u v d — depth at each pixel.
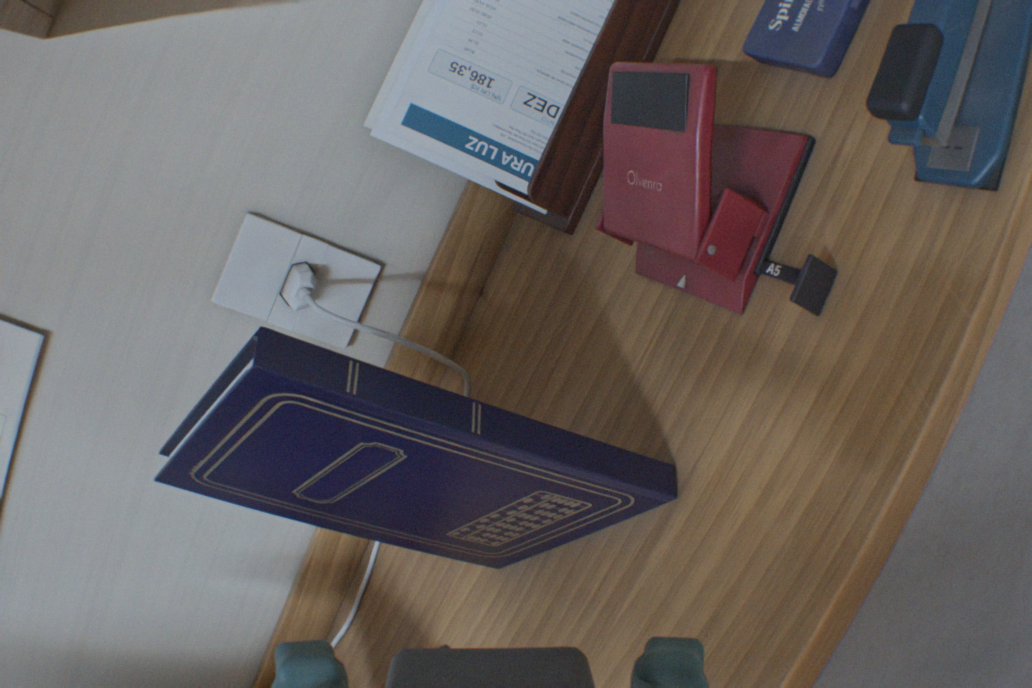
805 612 0.378
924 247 0.384
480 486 0.462
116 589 0.704
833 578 0.372
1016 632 0.488
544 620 0.537
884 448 0.372
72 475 0.659
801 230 0.459
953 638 0.443
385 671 0.682
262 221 0.658
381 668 0.688
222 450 0.433
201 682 0.767
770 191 0.473
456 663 0.130
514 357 0.670
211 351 0.681
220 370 0.689
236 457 0.440
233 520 0.732
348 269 0.699
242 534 0.740
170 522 0.708
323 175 0.675
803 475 0.408
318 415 0.394
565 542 0.542
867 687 0.415
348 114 0.668
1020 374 0.386
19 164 0.571
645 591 0.472
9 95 0.552
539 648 0.136
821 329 0.427
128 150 0.605
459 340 0.754
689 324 0.515
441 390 0.409
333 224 0.691
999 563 0.439
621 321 0.572
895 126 0.356
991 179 0.355
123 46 0.579
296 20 0.627
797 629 0.378
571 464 0.438
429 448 0.421
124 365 0.653
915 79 0.332
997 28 0.360
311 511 0.505
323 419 0.397
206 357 0.680
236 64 0.619
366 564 0.770
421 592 0.674
